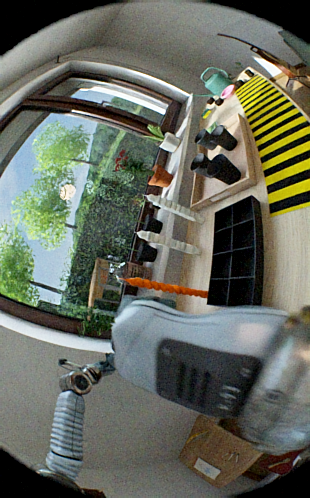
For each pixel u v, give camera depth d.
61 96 0.571
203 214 0.585
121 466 0.287
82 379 0.265
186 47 0.744
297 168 0.255
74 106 0.644
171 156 0.852
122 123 0.803
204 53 0.802
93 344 0.537
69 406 0.180
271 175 0.331
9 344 0.319
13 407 0.201
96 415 0.403
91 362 0.464
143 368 0.060
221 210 0.443
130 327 0.068
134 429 0.453
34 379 0.331
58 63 0.392
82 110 0.672
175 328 0.060
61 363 0.314
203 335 0.052
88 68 0.634
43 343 0.395
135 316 0.071
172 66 1.069
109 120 0.774
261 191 0.360
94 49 0.566
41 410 0.285
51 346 0.408
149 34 0.516
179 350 0.052
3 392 0.210
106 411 0.430
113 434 0.396
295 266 0.245
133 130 0.858
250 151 0.398
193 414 0.617
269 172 0.338
